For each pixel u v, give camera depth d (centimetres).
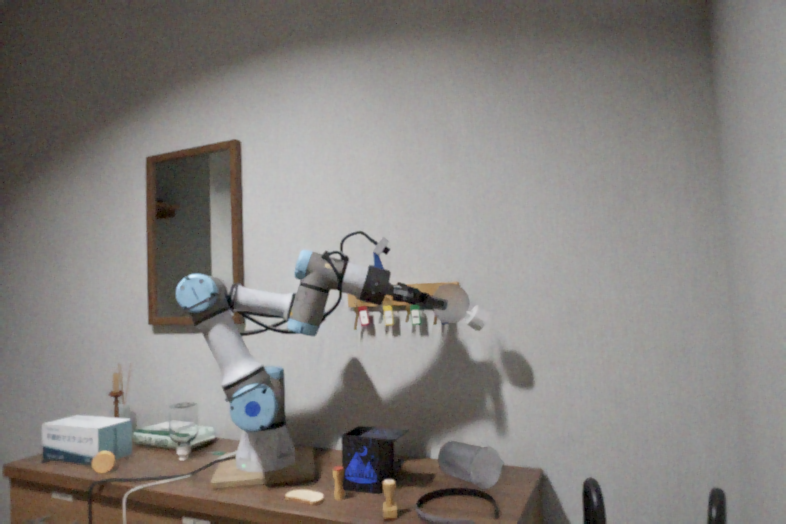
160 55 159.8
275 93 141.8
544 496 110.5
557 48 112.3
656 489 102.0
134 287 161.0
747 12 71.3
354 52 132.4
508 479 104.0
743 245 83.8
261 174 142.8
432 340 121.6
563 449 109.3
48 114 180.8
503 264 115.6
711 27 97.5
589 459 107.2
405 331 124.4
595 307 107.7
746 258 82.3
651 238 103.9
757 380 79.6
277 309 113.7
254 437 112.0
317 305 103.9
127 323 161.7
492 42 118.1
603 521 83.9
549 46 113.0
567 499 108.6
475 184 118.7
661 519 101.5
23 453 180.7
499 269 115.9
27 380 180.9
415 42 125.7
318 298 103.9
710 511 79.2
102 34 170.9
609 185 107.3
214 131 150.0
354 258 130.5
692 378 100.2
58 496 118.8
